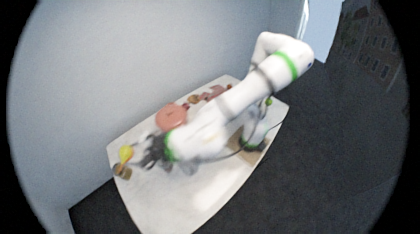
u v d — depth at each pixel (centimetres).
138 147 69.9
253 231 69.6
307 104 210.5
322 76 357.2
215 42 113.1
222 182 55.4
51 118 27.7
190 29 83.6
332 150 120.8
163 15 60.6
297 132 158.5
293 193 92.7
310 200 78.5
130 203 42.0
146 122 86.6
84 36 30.6
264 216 80.6
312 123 169.6
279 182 107.3
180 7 64.3
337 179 82.5
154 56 76.3
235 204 95.7
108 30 40.7
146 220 36.7
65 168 40.7
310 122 171.8
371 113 59.4
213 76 144.4
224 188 52.9
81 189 57.6
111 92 63.8
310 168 110.7
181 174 58.8
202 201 47.8
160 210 42.4
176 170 60.4
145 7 48.1
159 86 95.1
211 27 96.9
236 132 78.0
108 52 48.8
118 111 75.1
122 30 47.7
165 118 70.4
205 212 43.4
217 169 61.2
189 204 46.4
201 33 93.9
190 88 126.0
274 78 29.5
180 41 84.6
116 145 69.1
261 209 87.4
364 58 82.7
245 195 102.2
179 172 59.6
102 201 77.3
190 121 87.6
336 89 246.2
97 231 41.8
